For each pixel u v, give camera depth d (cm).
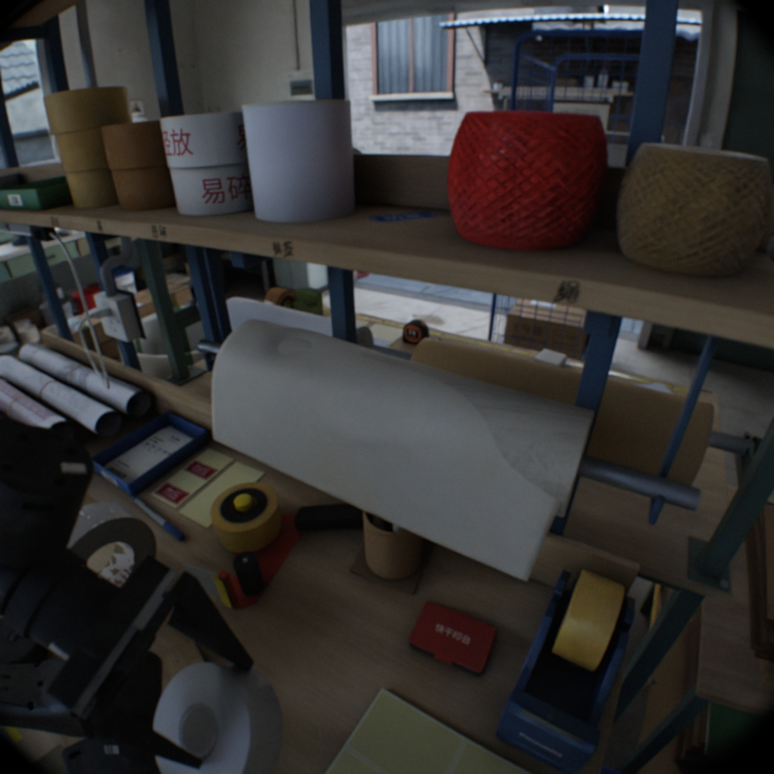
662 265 26.8
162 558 64.7
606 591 45.3
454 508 42.3
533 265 27.9
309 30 317.7
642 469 63.7
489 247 31.8
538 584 60.1
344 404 44.7
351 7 287.8
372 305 367.6
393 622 56.1
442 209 44.7
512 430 38.3
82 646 23.9
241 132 42.7
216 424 54.9
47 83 285.8
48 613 24.5
